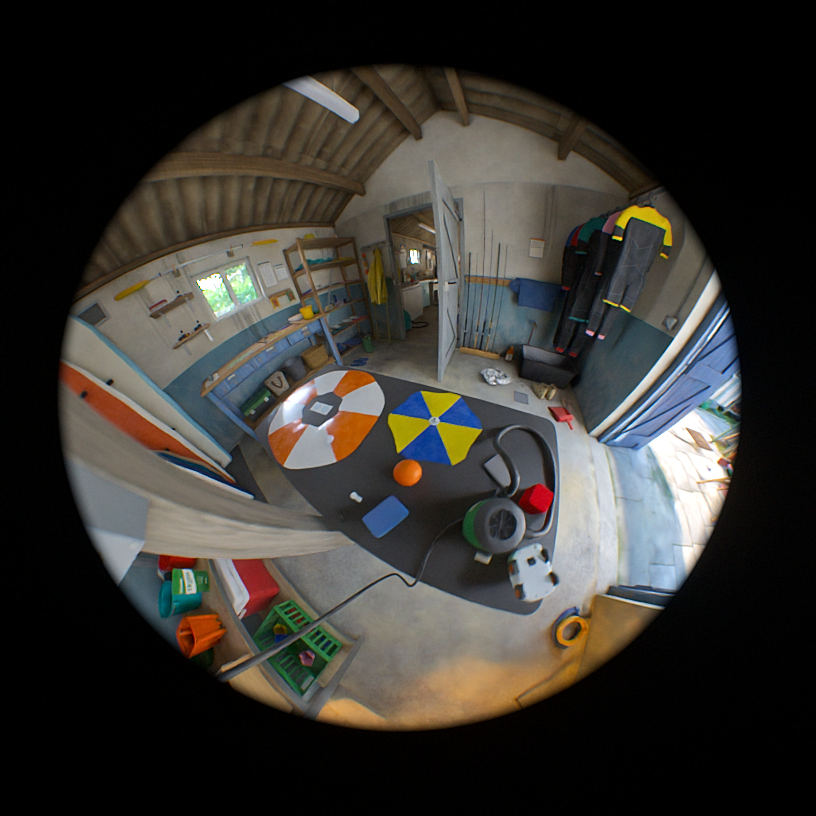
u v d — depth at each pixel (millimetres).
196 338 823
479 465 386
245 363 1085
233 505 131
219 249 649
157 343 486
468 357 2088
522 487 312
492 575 184
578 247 497
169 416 595
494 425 470
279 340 1332
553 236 706
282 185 543
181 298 513
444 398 584
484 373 1726
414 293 3136
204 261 591
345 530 302
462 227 1106
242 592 237
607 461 693
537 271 1052
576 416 1104
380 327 2767
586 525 476
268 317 1476
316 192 849
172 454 432
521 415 476
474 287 1573
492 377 1619
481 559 186
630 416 533
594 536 398
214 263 684
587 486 651
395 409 578
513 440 417
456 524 289
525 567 149
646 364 369
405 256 3194
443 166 621
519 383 1584
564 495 686
